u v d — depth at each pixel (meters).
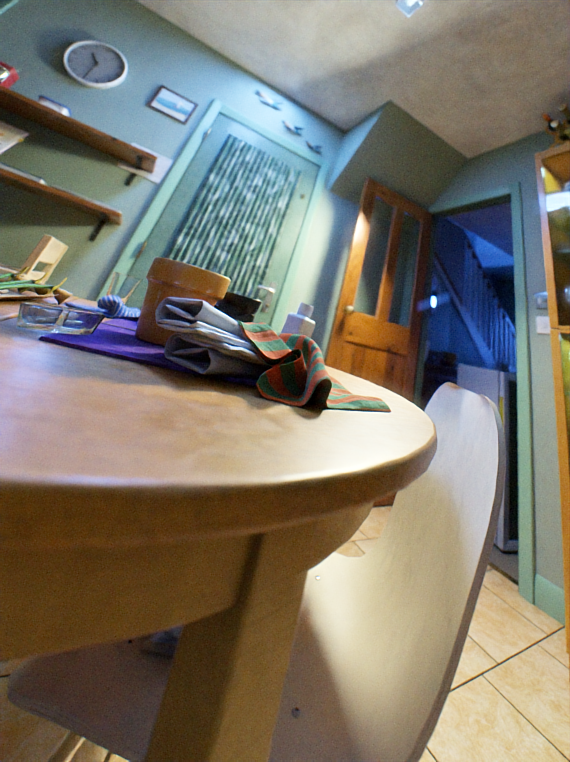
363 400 0.419
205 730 0.159
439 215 2.669
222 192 1.901
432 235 2.644
